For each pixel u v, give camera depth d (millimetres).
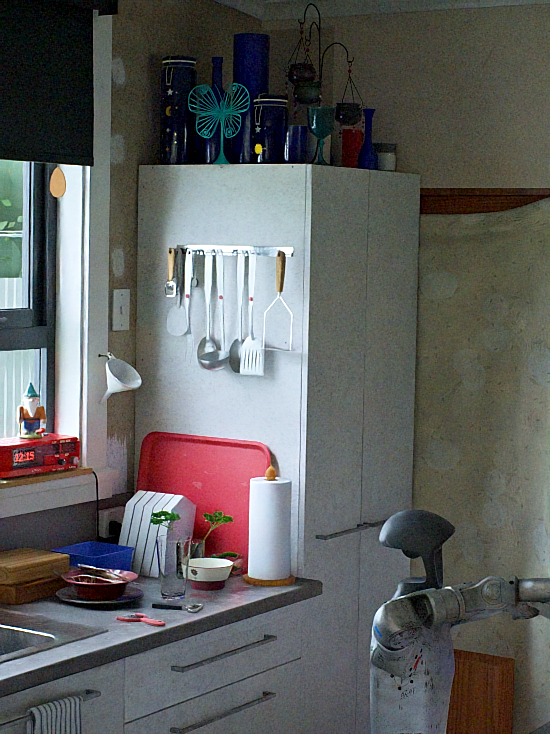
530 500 4693
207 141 4877
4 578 3993
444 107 4757
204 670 3950
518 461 4675
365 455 4622
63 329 4470
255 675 4141
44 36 4210
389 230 4661
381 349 4663
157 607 3976
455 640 4819
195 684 3922
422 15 4779
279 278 4310
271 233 4375
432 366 4833
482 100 4691
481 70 4688
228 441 4463
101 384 4500
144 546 4374
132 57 4557
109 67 4448
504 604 2847
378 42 4862
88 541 4421
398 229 4705
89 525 4502
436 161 4780
